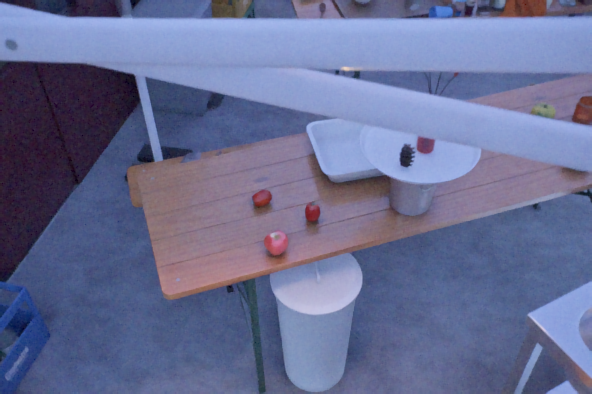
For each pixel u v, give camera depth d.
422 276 2.869
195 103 3.738
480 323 2.676
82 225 3.151
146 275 2.906
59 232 3.119
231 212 2.102
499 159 2.273
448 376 2.497
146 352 2.605
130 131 3.712
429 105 0.550
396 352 2.580
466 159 1.906
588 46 0.459
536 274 2.865
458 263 2.921
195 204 2.134
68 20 0.566
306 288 2.076
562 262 2.914
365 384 2.477
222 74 0.580
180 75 0.592
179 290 1.865
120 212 3.214
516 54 0.477
